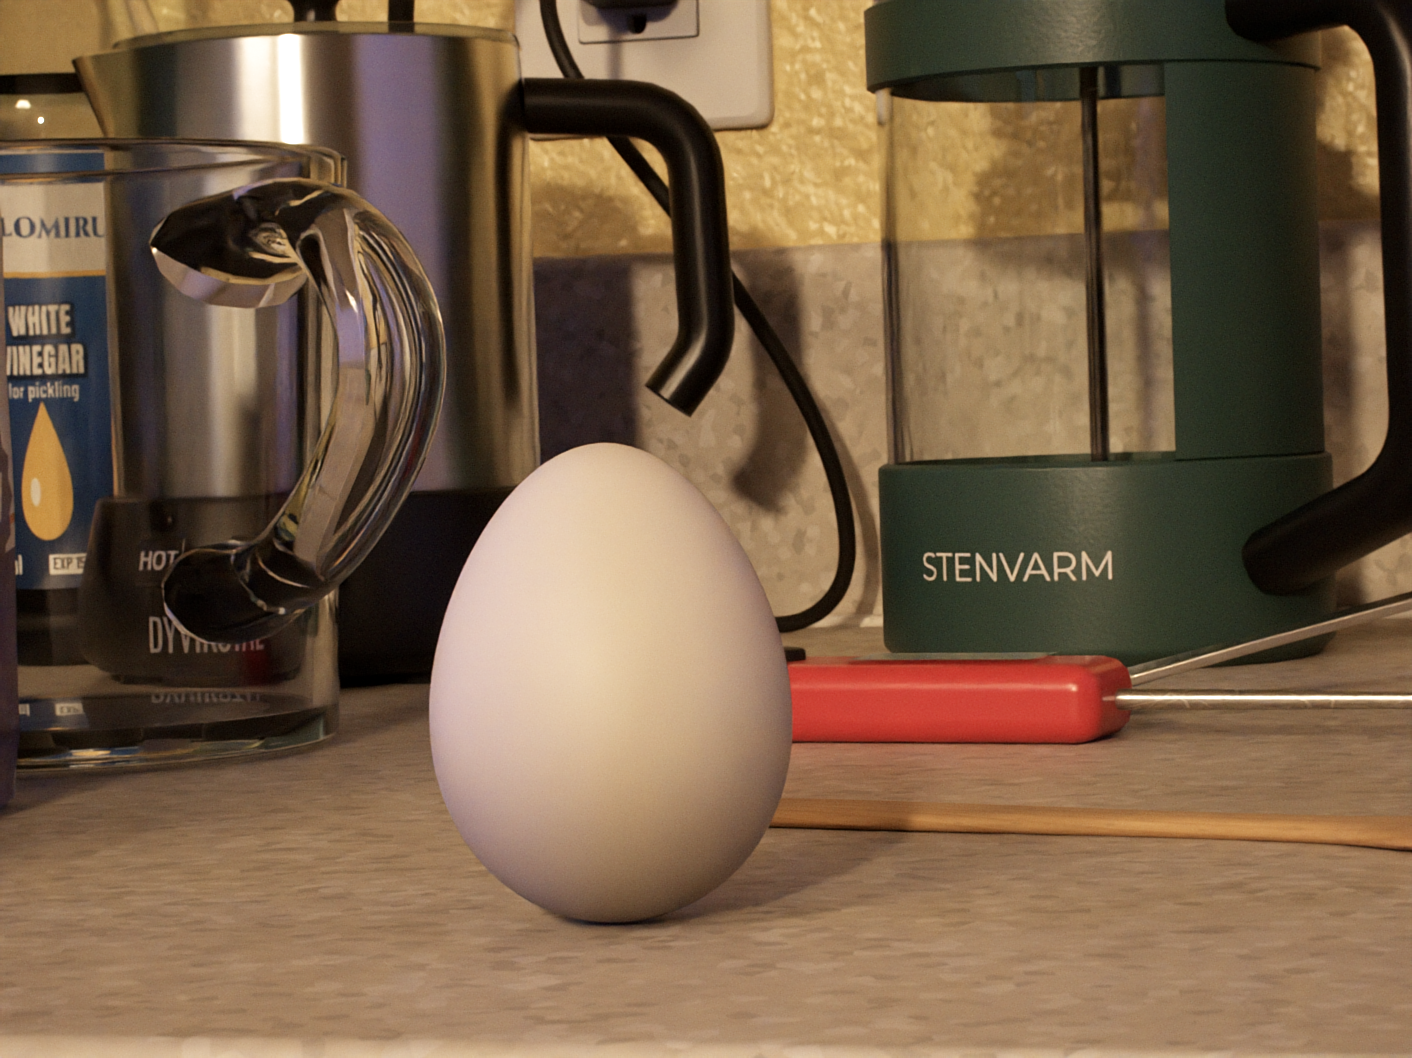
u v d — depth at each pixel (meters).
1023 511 0.786
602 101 0.856
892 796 0.565
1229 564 0.786
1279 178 0.793
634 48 0.990
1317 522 0.771
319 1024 0.376
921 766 0.608
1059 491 0.783
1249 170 0.787
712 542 0.429
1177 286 0.781
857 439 0.965
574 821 0.421
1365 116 0.945
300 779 0.622
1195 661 0.679
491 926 0.441
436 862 0.504
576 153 1.001
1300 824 0.492
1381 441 0.929
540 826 0.422
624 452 0.434
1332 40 0.946
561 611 0.421
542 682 0.420
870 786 0.580
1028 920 0.431
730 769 0.424
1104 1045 0.349
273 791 0.604
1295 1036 0.351
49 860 0.522
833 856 0.495
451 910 0.456
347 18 1.017
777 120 0.986
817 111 0.983
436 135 0.823
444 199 0.825
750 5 0.981
